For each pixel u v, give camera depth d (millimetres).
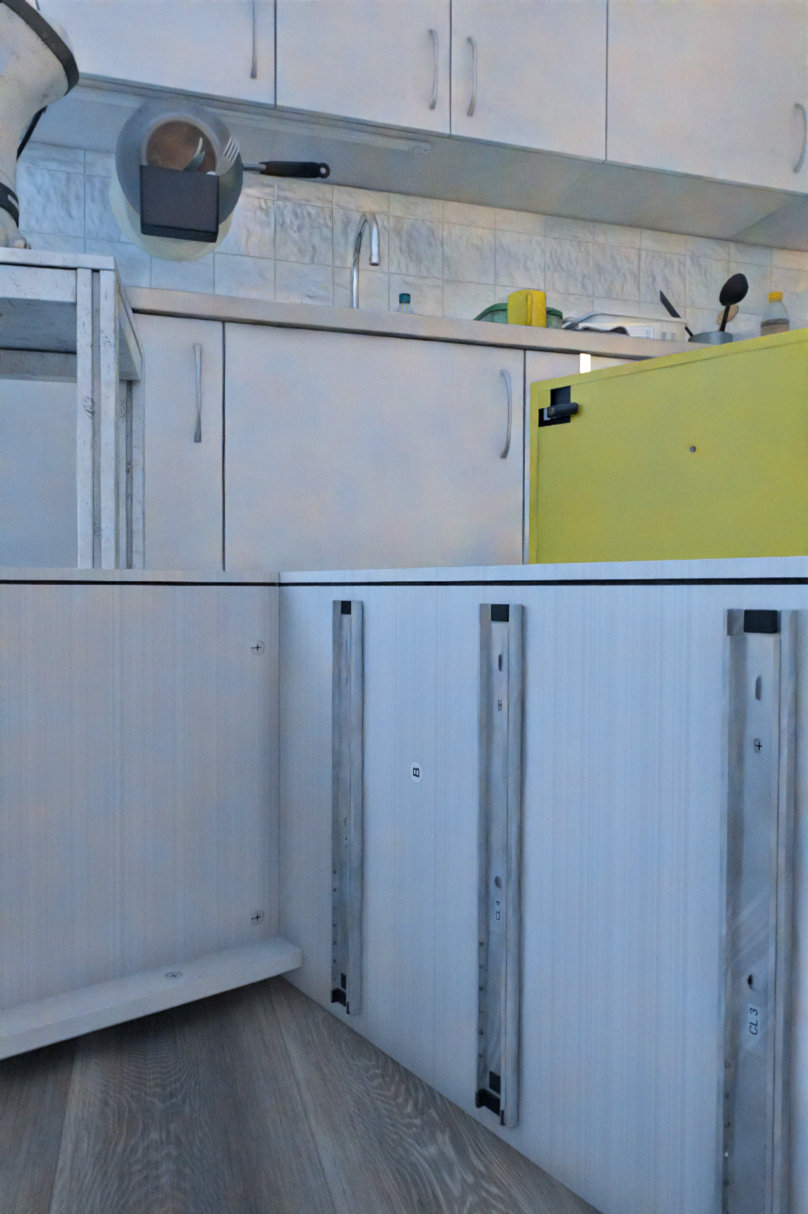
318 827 771
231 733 795
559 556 1116
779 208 2304
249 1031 725
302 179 2153
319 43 1850
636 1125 494
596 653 513
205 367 1541
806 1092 413
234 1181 541
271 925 826
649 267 2446
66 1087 642
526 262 2337
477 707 586
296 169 1809
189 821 772
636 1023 493
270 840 823
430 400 1664
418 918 655
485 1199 526
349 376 1617
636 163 2076
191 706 771
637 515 1038
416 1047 659
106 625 723
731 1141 441
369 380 1629
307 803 786
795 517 910
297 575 796
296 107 1839
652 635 481
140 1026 733
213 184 1612
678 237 2471
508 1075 565
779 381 919
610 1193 509
